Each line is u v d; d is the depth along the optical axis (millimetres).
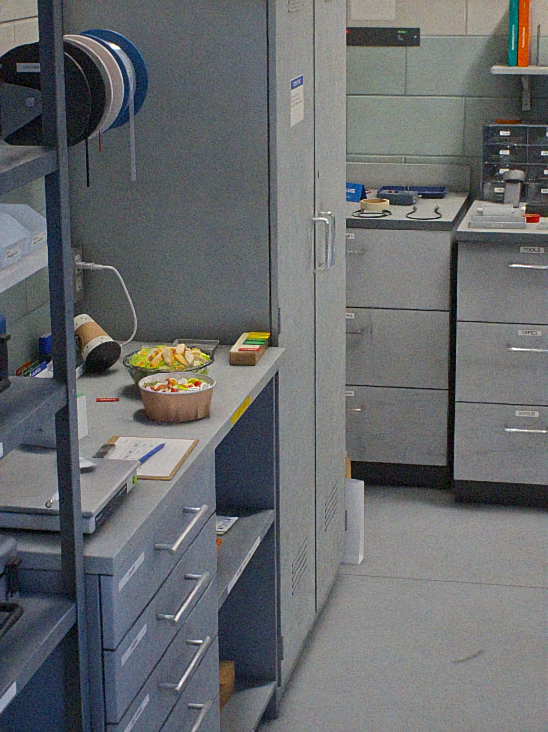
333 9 4286
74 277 3765
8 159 2288
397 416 5499
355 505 4935
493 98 5758
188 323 3836
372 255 5380
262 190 3722
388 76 5812
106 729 2658
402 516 5353
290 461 4003
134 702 2738
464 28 5718
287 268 3865
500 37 5701
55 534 2671
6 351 2414
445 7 5713
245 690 3944
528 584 4805
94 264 3772
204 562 3157
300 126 3937
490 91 5754
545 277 5152
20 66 3185
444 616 4594
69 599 2573
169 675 2946
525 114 5749
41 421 2374
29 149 2382
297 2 3838
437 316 5387
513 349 5187
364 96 5847
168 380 3333
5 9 3399
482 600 4698
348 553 4969
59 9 2354
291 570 4078
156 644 2853
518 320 5203
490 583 4815
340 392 4654
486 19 5695
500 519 5317
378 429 5524
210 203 3754
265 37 3634
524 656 4343
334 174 4407
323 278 4319
